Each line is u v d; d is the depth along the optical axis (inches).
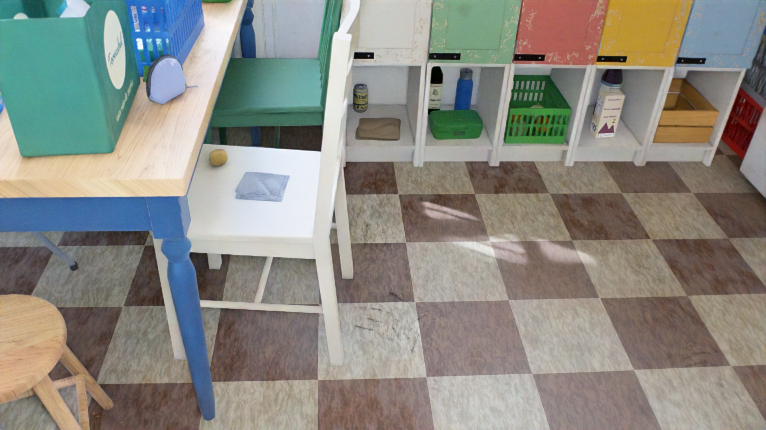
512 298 81.69
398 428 65.54
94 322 75.74
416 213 95.77
